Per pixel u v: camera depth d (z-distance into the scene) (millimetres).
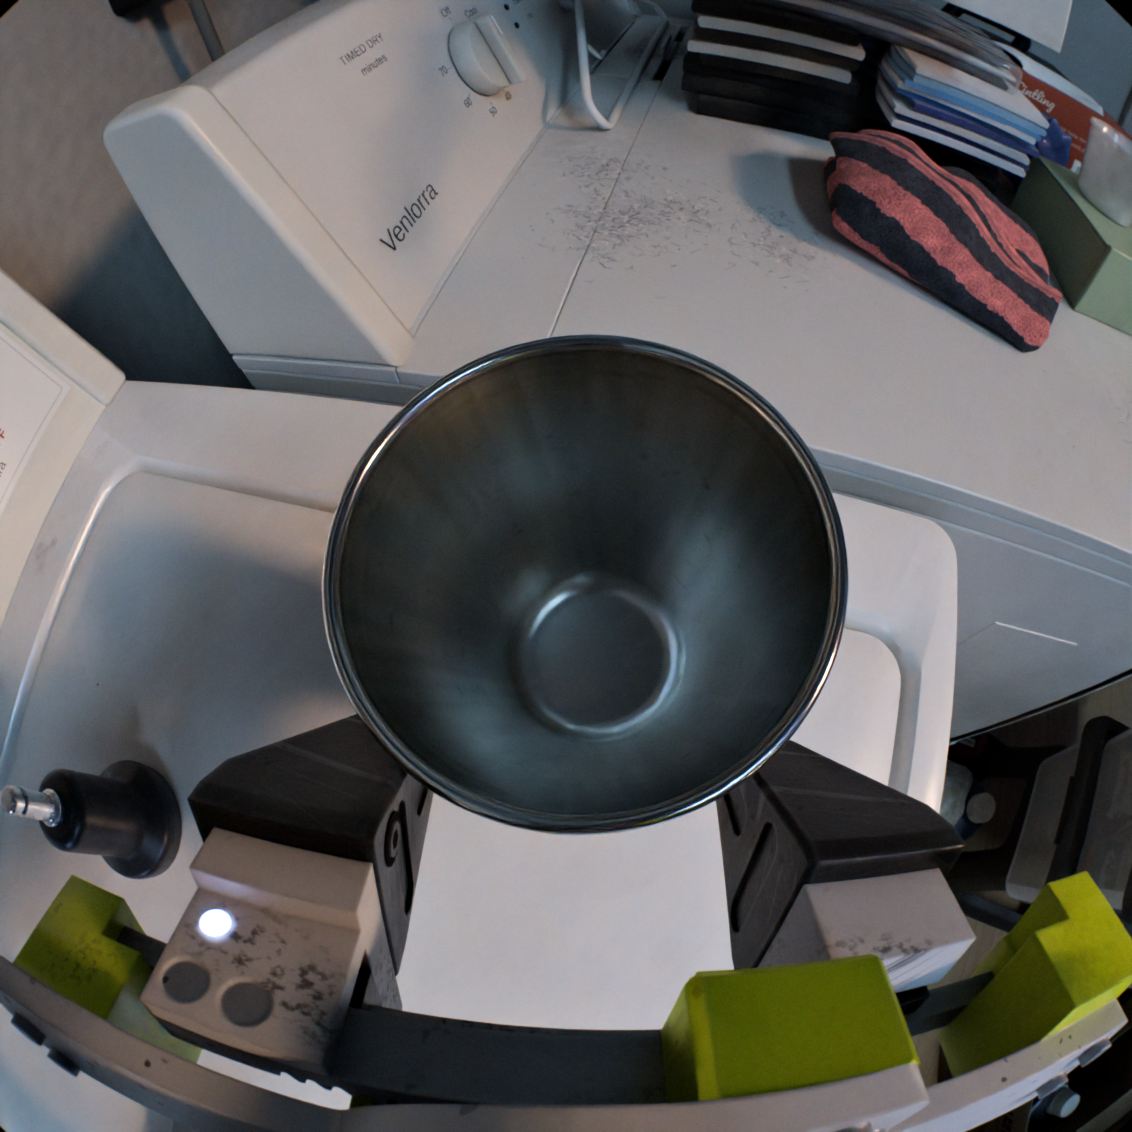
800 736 214
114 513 276
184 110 150
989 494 245
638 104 408
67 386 284
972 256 269
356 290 255
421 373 288
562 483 130
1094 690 397
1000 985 53
